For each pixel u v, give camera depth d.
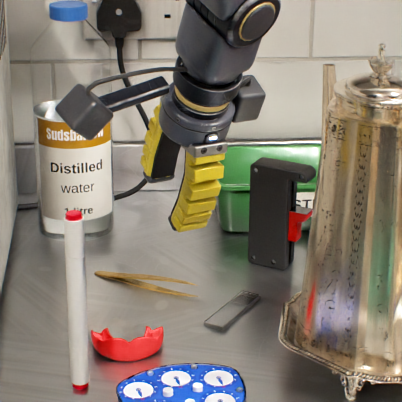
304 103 1.276
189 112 0.719
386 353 0.856
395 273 0.835
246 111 0.747
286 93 1.269
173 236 1.168
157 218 1.214
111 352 0.916
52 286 1.051
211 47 0.671
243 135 1.283
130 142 1.273
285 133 1.288
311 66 1.259
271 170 1.058
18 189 1.274
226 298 1.033
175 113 0.720
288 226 1.076
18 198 1.264
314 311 0.878
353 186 0.828
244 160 1.267
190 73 0.700
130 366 0.913
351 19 1.243
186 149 0.737
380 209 0.826
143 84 0.694
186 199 0.758
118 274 1.066
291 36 1.243
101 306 1.014
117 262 1.104
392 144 0.807
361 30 1.249
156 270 1.088
